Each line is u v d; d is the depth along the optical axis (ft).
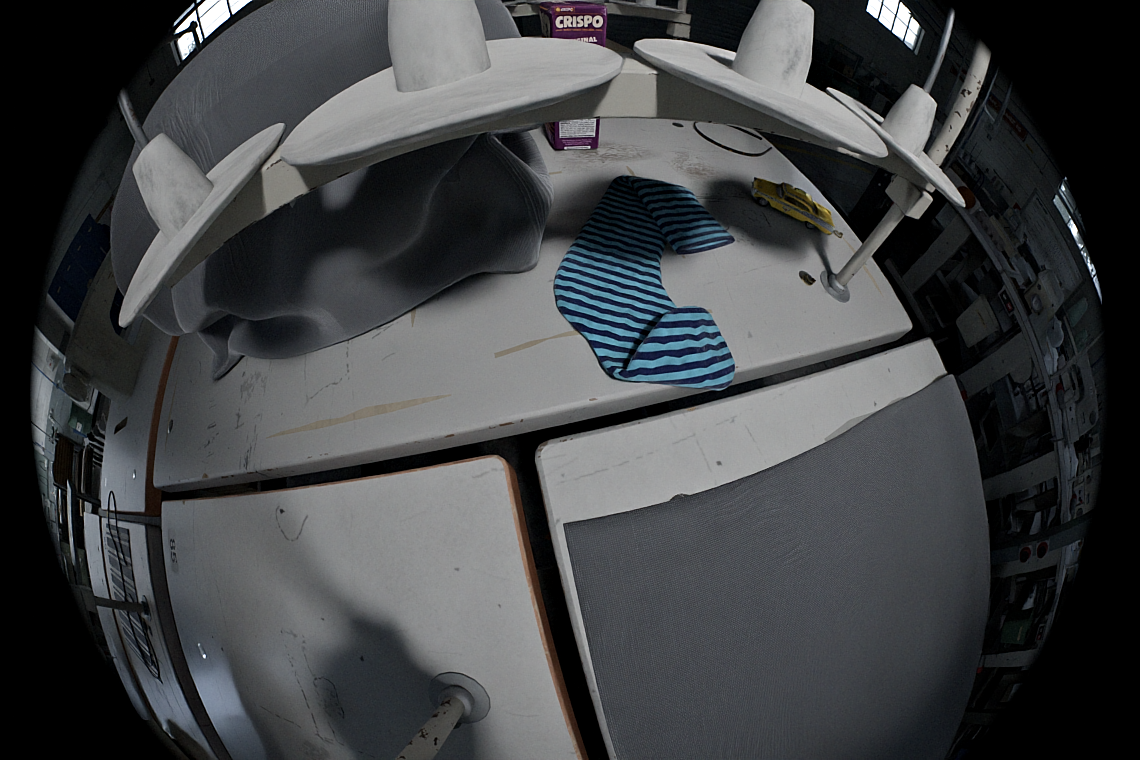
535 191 0.802
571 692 2.322
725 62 0.338
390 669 0.540
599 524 0.662
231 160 0.294
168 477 0.663
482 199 0.747
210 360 0.876
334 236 0.557
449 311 0.911
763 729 0.429
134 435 0.713
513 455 3.242
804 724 0.409
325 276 0.601
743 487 0.684
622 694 0.511
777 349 0.863
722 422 0.748
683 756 0.422
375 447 0.762
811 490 0.672
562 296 0.895
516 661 0.572
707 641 0.552
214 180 0.267
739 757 0.397
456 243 0.813
